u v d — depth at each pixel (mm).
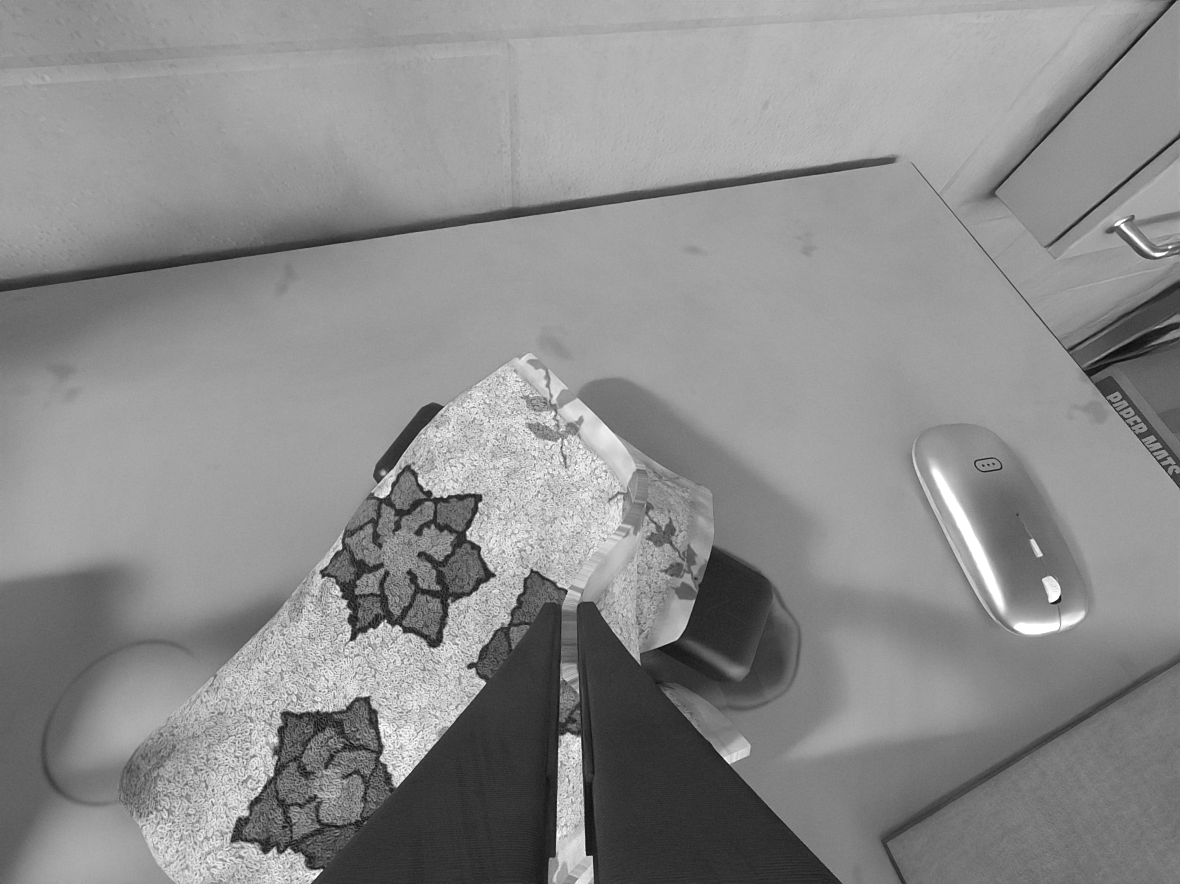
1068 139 438
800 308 327
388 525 194
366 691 177
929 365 319
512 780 73
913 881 200
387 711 176
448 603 188
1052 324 979
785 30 292
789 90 328
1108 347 1123
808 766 216
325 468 247
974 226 557
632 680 101
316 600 186
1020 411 312
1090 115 421
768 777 213
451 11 233
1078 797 220
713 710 188
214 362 264
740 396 293
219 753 165
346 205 299
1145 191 405
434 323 290
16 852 176
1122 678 248
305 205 291
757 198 368
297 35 222
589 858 154
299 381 265
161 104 228
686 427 280
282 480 242
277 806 164
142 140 238
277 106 243
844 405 299
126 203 259
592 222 339
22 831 179
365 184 291
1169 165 385
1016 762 223
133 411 248
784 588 248
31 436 237
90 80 213
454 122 277
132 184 253
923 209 385
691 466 270
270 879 160
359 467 249
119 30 203
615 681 101
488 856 60
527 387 224
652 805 68
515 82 270
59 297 269
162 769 162
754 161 371
